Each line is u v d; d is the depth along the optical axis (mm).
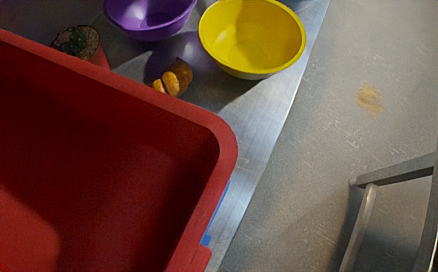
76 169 327
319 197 713
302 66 581
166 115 211
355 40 921
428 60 909
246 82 562
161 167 331
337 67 870
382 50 911
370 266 642
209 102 543
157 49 590
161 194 320
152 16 623
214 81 561
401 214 694
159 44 595
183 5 599
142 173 328
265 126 527
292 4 550
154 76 563
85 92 258
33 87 368
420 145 774
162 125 240
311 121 794
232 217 464
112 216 308
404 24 975
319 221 689
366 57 893
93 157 334
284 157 752
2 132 343
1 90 361
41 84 326
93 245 294
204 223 173
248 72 449
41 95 366
